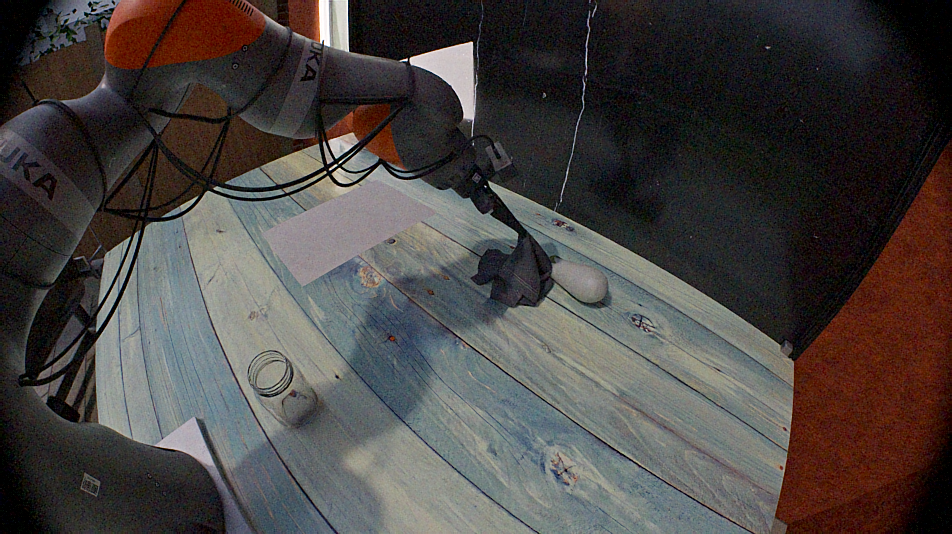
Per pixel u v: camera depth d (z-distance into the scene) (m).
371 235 0.809
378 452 0.428
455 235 0.829
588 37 0.607
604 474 0.415
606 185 0.793
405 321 0.617
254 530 0.296
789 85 0.353
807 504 0.599
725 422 0.463
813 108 0.335
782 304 0.564
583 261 0.786
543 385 0.533
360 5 0.992
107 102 0.152
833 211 0.387
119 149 0.175
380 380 0.520
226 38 0.197
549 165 0.882
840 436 0.482
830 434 0.514
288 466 0.387
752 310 0.636
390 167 0.498
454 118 0.438
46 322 0.507
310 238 0.789
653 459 0.427
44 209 0.092
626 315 0.661
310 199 0.935
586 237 0.865
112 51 0.119
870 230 0.321
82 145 0.118
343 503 0.362
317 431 0.438
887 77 0.172
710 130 0.538
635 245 0.817
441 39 0.873
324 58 0.306
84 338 0.971
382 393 0.502
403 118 0.421
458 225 0.862
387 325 0.606
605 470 0.419
